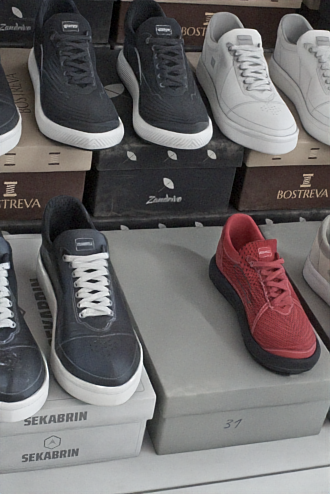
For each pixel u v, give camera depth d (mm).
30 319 1064
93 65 1200
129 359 968
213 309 1131
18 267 1142
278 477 1052
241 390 1021
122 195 1231
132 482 1014
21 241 1188
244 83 1246
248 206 1307
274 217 1324
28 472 1003
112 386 943
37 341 1035
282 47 1374
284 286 1080
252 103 1225
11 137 1106
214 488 1024
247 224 1165
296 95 1349
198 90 1354
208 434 1054
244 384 1027
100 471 1020
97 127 1118
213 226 1287
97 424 985
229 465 1056
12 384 906
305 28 1408
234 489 1027
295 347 1033
